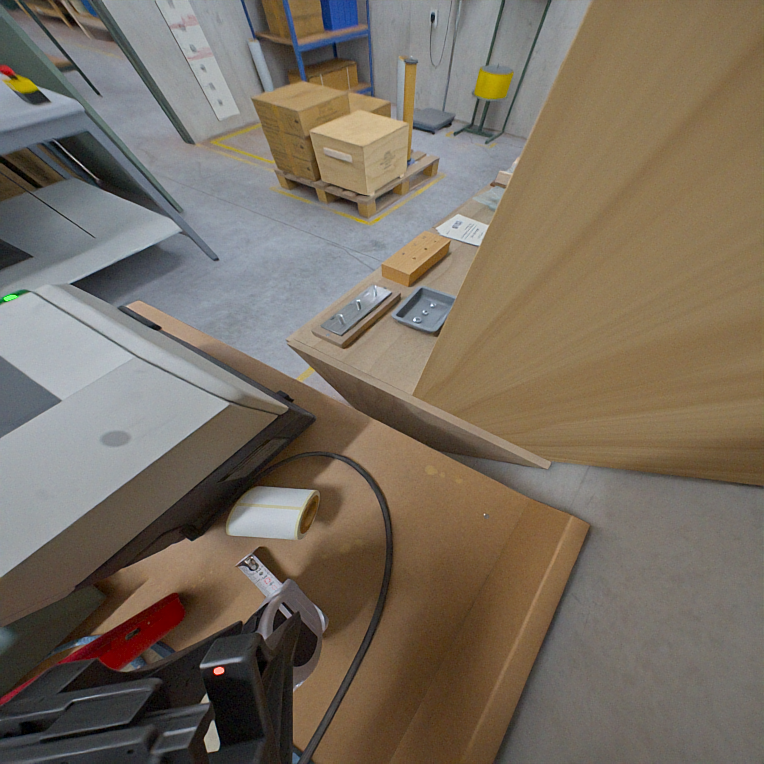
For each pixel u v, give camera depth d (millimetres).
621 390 103
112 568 148
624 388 101
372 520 227
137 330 130
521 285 79
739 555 116
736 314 57
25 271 1152
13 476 93
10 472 93
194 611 195
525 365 120
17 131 799
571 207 54
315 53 2399
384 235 1730
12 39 1021
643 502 170
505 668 147
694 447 116
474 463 508
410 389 308
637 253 56
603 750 109
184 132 2073
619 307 70
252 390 152
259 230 1698
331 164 1575
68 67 2290
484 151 2330
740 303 55
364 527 225
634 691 113
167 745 69
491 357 129
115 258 1213
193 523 196
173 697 115
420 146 2321
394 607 201
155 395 111
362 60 2517
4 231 1263
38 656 168
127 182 1709
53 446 98
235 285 1470
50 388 102
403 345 336
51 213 1340
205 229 1680
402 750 163
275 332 1335
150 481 117
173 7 1654
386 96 2689
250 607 197
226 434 140
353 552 216
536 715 137
